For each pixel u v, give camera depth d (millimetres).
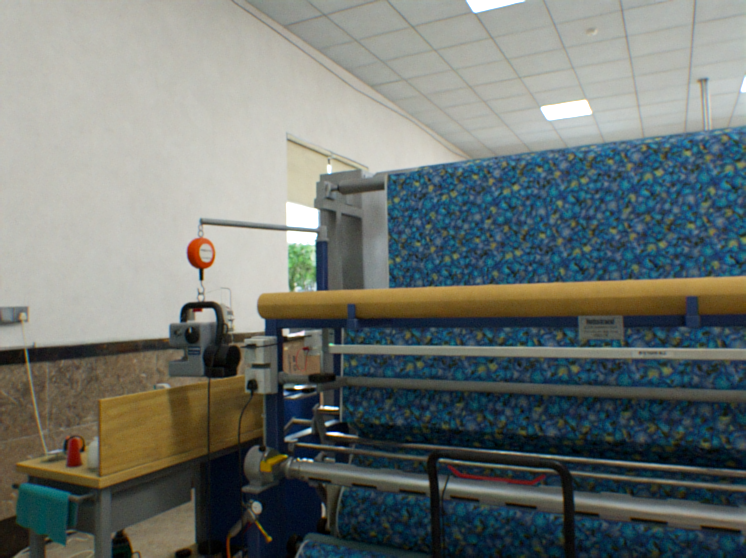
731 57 6417
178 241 4282
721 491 1792
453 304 1658
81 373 3505
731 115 8491
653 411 1820
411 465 2242
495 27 5670
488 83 7139
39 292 3310
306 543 2038
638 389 1671
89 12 3666
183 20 4404
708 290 1379
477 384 1879
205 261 2195
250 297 4992
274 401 2209
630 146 2295
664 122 8798
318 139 6071
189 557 2687
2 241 3131
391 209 2739
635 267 2267
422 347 2114
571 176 2384
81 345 3502
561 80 7065
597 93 7530
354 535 2215
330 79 6339
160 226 4134
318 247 2568
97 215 3675
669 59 6470
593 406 1899
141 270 3969
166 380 4099
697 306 1377
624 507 1577
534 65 6608
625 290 1463
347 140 6624
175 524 3551
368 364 2275
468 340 2109
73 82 3551
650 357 1782
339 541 2208
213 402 2428
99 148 3705
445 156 9545
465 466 2157
